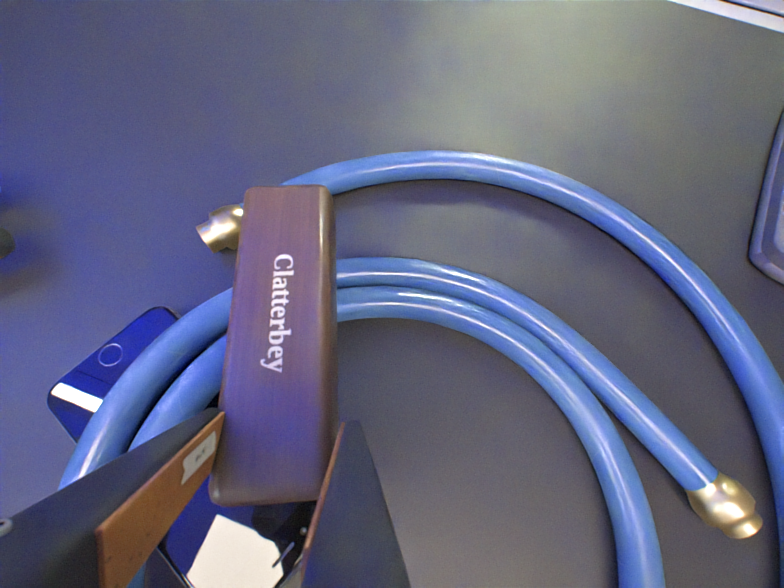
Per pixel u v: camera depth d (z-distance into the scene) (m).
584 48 0.301
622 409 0.186
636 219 0.224
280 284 0.125
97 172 0.238
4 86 0.260
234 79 0.272
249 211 0.138
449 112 0.270
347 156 0.252
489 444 0.191
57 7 0.290
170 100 0.262
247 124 0.258
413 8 0.309
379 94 0.273
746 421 0.201
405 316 0.201
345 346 0.206
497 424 0.195
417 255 0.228
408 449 0.189
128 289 0.212
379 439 0.190
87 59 0.272
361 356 0.204
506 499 0.183
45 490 0.175
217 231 0.205
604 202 0.227
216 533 0.156
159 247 0.222
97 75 0.267
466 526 0.178
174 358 0.165
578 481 0.187
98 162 0.241
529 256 0.231
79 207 0.229
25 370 0.194
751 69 0.301
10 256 0.215
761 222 0.239
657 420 0.180
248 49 0.283
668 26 0.316
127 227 0.225
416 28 0.300
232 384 0.110
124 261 0.218
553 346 0.198
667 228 0.243
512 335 0.194
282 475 0.100
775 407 0.189
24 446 0.181
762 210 0.243
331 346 0.120
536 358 0.191
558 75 0.289
